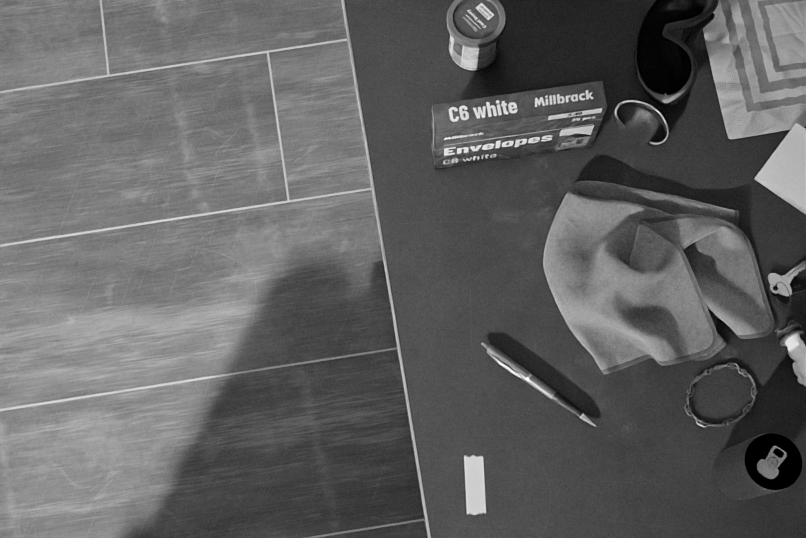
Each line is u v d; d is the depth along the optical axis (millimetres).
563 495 1253
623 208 1312
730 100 1357
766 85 1360
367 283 2260
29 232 2300
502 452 1266
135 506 2166
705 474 1255
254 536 2148
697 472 1256
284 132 2339
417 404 1280
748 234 1319
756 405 1272
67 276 2276
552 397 1270
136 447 2193
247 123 2346
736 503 1247
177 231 2294
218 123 2347
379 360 2223
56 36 2401
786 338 1259
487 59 1353
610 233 1312
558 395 1270
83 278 2275
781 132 1348
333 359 2225
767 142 1345
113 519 2161
